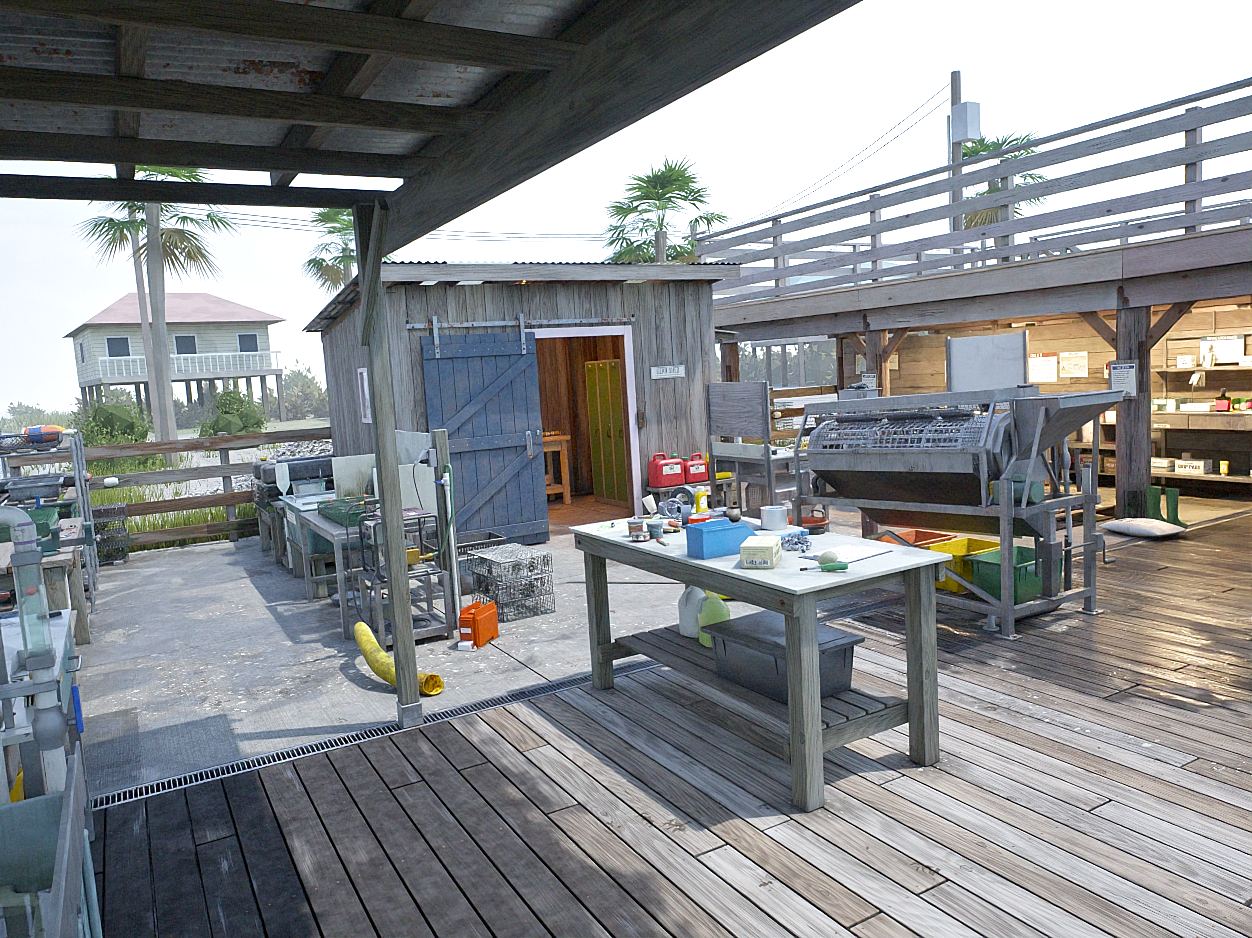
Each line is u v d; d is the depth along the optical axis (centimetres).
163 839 340.1
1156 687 426.4
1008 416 536.0
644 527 456.1
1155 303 764.9
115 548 919.3
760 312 1185.1
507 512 865.9
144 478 968.3
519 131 268.7
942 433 623.6
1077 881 277.2
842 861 296.3
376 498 544.3
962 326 1212.4
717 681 397.0
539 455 878.9
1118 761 354.2
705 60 186.3
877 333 1053.9
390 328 803.9
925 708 357.2
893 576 356.1
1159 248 732.4
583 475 1233.3
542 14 267.2
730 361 1311.7
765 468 751.0
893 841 306.5
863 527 709.4
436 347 817.8
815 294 1088.2
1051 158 805.4
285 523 812.1
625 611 620.0
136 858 327.2
